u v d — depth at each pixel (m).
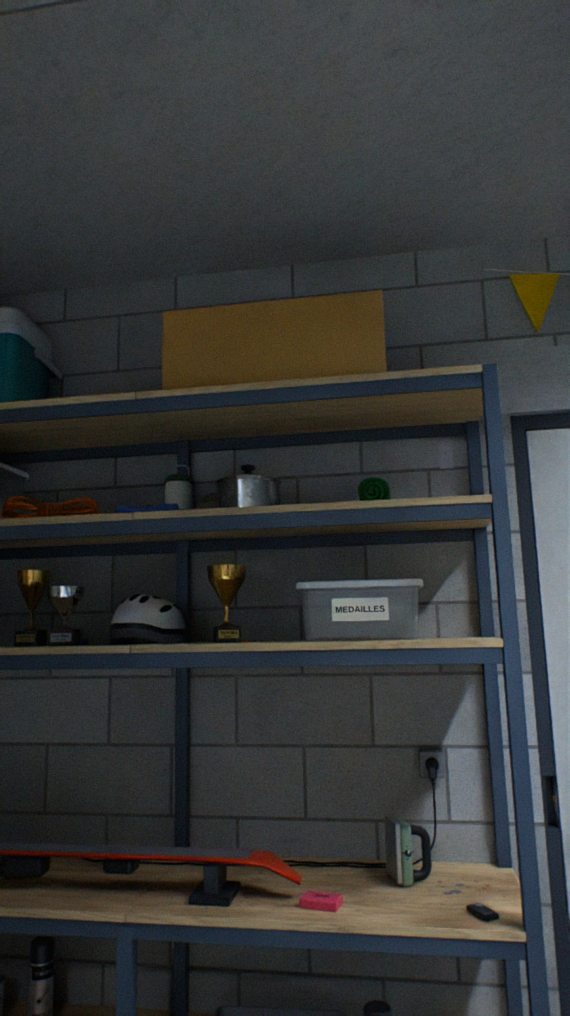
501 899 1.621
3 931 1.624
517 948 1.442
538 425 2.096
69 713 2.148
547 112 1.640
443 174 1.855
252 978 1.926
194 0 1.333
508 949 1.445
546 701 1.955
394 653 1.589
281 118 1.642
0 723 2.179
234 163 1.795
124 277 2.353
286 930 1.523
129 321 2.358
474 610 2.003
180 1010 1.907
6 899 1.683
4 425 2.016
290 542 2.098
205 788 2.039
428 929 1.474
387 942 1.485
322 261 2.277
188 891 1.712
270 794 2.006
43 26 1.383
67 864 1.935
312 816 1.976
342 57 1.472
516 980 1.786
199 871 1.856
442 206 1.995
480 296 2.168
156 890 1.723
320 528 1.965
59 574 2.236
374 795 1.958
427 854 1.758
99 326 2.374
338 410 1.941
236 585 1.911
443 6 1.356
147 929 1.572
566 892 1.871
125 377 2.323
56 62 1.470
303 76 1.520
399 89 1.562
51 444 2.222
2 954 2.051
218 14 1.364
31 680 2.188
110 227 2.065
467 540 2.012
